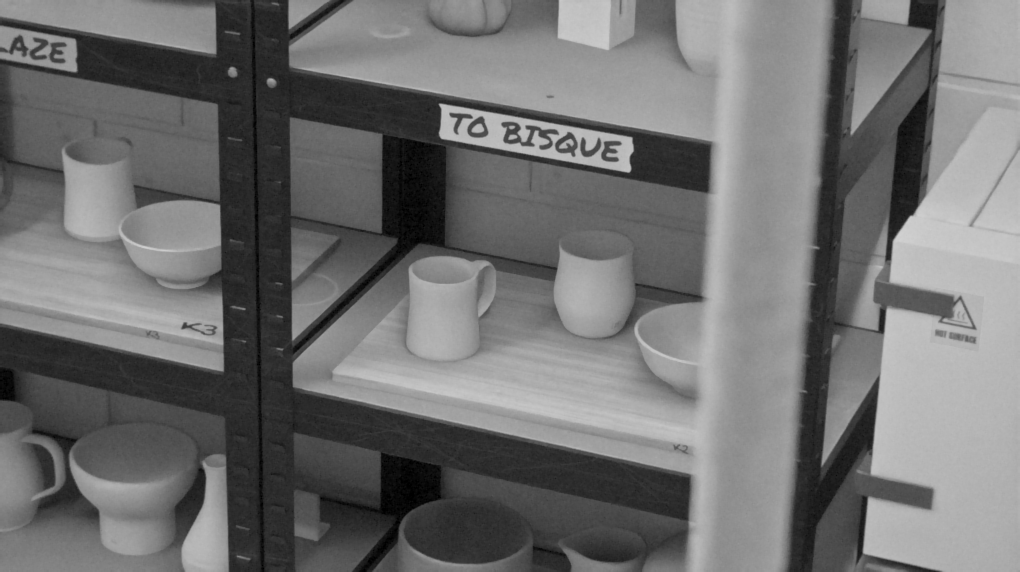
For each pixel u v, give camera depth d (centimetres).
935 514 250.2
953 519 249.7
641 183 302.9
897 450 249.0
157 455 328.5
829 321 255.2
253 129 270.1
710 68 264.9
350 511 332.9
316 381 282.9
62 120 330.3
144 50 271.0
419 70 265.9
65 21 276.0
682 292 304.3
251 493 288.6
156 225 304.1
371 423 278.9
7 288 298.4
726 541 55.1
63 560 321.1
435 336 283.9
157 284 300.2
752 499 54.7
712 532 55.3
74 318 293.5
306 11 280.3
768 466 54.3
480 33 274.1
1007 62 280.6
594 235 292.4
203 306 295.5
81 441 323.7
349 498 336.9
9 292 297.5
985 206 247.9
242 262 276.8
